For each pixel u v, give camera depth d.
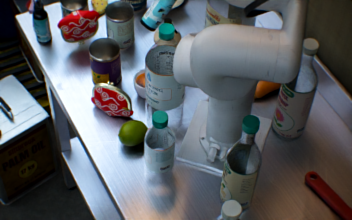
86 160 2.261
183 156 1.546
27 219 2.409
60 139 2.221
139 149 1.568
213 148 1.519
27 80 2.706
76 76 1.700
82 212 2.433
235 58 1.035
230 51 1.034
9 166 2.295
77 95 1.662
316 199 1.499
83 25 1.695
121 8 1.743
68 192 2.482
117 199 1.484
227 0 1.073
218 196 1.496
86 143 1.574
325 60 1.698
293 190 1.512
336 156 1.572
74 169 2.238
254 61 1.033
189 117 1.630
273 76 1.045
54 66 1.719
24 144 2.271
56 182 2.507
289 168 1.548
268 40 1.032
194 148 1.561
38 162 2.397
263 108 1.654
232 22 1.553
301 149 1.581
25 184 2.433
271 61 1.029
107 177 1.518
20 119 2.249
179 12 1.854
